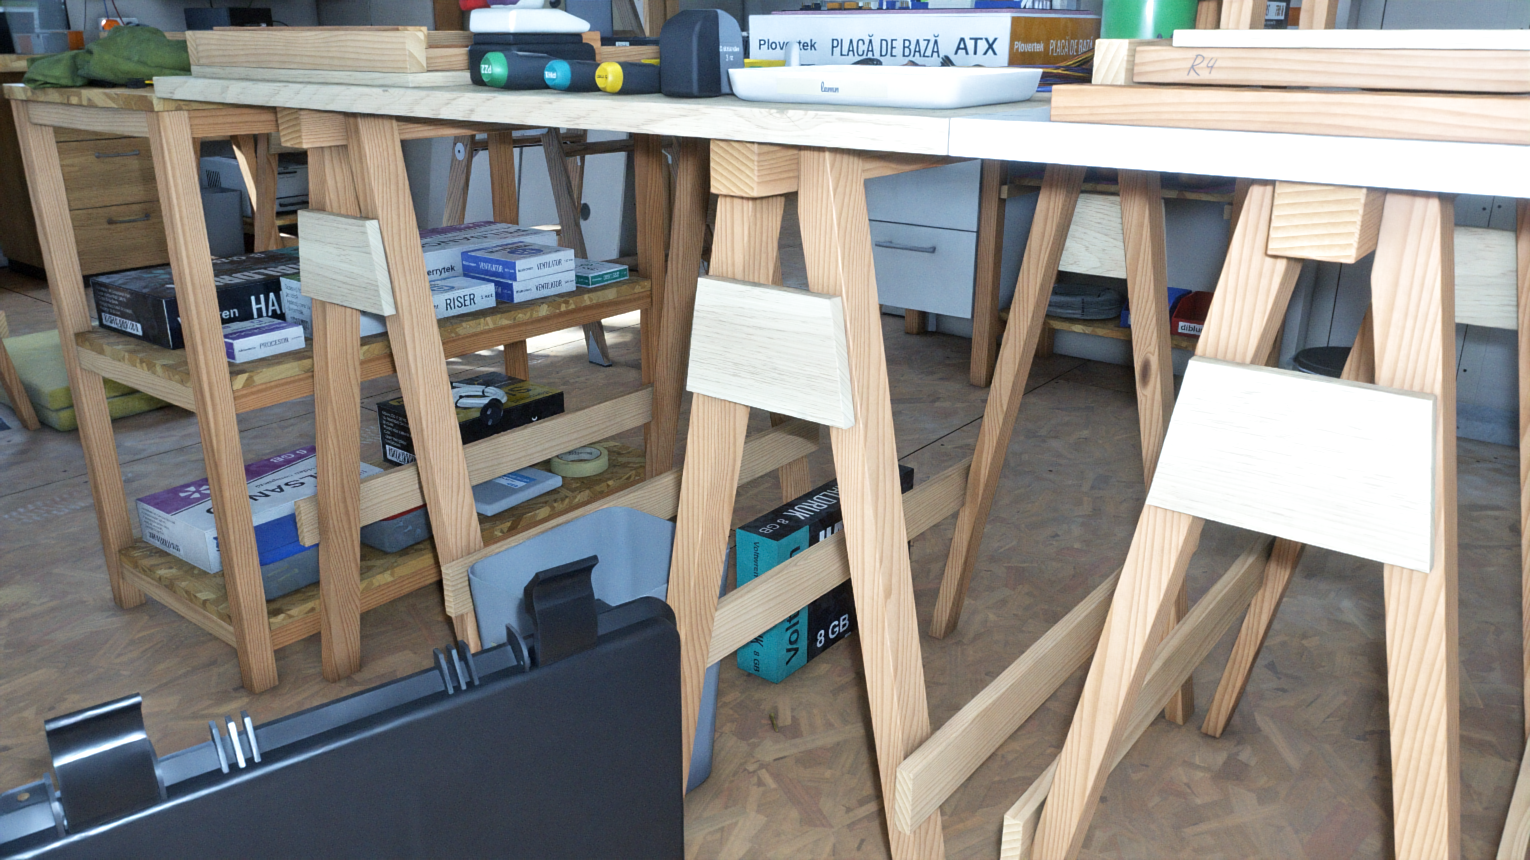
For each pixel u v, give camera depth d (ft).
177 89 4.053
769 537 4.969
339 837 2.376
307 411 8.850
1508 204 8.280
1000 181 8.914
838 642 5.514
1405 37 1.924
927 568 6.273
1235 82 2.119
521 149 14.492
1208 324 2.313
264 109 4.576
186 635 5.572
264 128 4.592
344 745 2.325
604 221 13.669
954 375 9.789
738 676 5.223
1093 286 9.600
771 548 4.957
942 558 6.393
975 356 9.426
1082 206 4.690
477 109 3.083
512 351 7.496
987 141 2.191
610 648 2.685
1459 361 8.733
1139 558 2.541
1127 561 2.561
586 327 10.121
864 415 2.935
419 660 5.353
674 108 2.653
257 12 14.331
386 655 5.396
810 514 5.206
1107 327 8.925
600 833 2.824
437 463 4.213
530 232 6.706
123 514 5.709
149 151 13.173
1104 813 4.310
